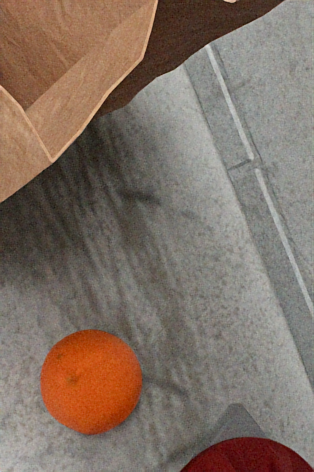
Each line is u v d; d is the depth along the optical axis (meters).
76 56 0.416
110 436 0.606
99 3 0.384
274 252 0.869
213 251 0.710
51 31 0.413
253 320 0.719
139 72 0.337
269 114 0.813
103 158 0.661
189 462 0.621
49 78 0.438
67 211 0.629
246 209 0.881
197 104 0.741
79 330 0.611
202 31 0.310
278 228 0.854
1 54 0.455
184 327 0.672
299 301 0.863
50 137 0.268
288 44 0.767
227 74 0.839
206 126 0.742
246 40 0.805
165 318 0.662
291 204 0.828
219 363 0.685
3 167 0.226
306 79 0.764
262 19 0.781
